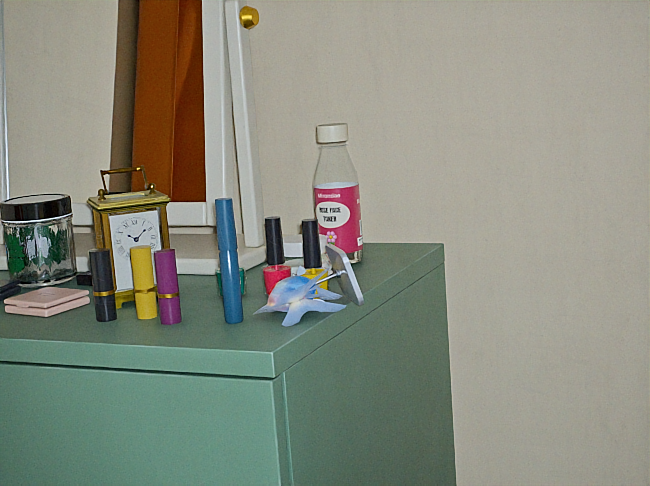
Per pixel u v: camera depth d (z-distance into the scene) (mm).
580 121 1277
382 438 1166
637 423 1319
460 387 1398
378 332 1153
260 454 961
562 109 1283
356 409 1103
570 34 1263
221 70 1263
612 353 1315
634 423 1321
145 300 1077
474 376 1388
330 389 1046
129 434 1011
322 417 1031
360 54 1365
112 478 1028
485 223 1344
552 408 1356
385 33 1347
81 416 1028
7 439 1068
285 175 1435
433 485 1314
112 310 1083
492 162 1327
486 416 1392
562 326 1332
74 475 1045
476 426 1399
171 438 994
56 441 1045
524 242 1330
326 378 1038
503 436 1388
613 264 1294
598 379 1327
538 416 1365
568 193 1299
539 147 1301
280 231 1125
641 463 1327
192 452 988
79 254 1337
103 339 1018
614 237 1288
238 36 1254
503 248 1342
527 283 1338
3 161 1392
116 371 1004
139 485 1018
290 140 1423
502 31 1292
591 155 1280
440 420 1335
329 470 1046
